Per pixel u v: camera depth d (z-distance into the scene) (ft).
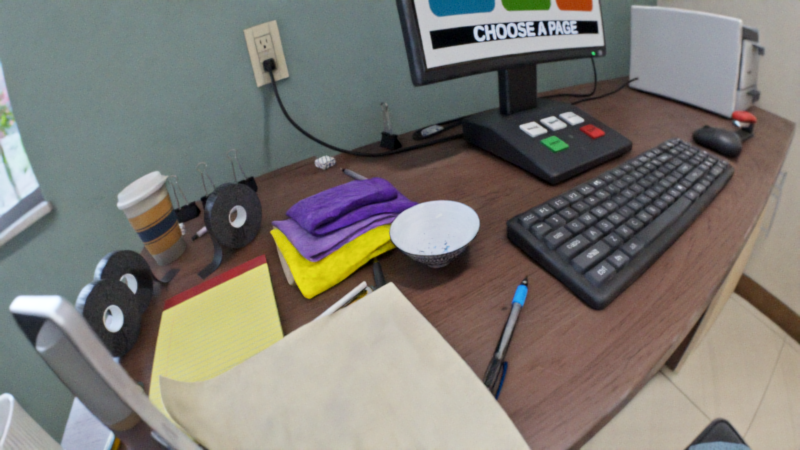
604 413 0.544
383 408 0.652
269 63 1.747
